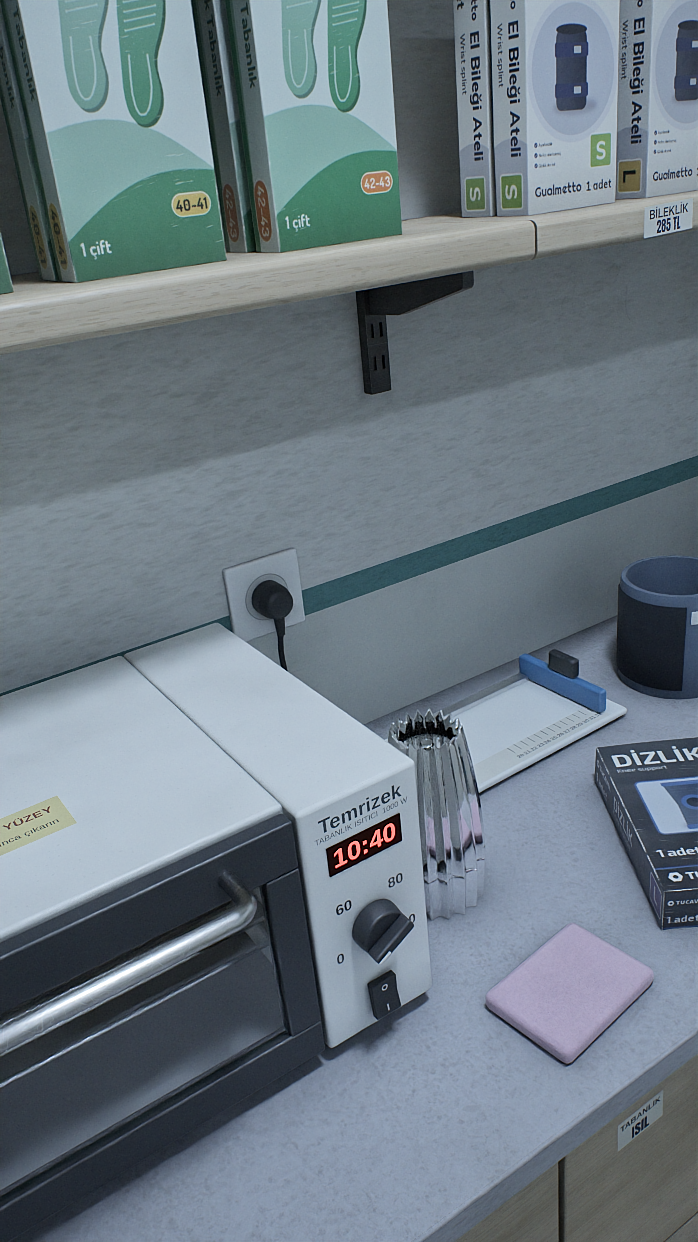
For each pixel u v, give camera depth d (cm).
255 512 95.9
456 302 101.2
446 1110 65.7
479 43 78.0
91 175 60.2
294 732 69.4
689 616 105.9
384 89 68.9
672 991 73.0
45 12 56.1
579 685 108.0
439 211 96.6
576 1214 72.5
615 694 112.9
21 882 57.1
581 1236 74.1
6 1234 58.2
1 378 78.8
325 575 103.0
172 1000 72.6
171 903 57.1
